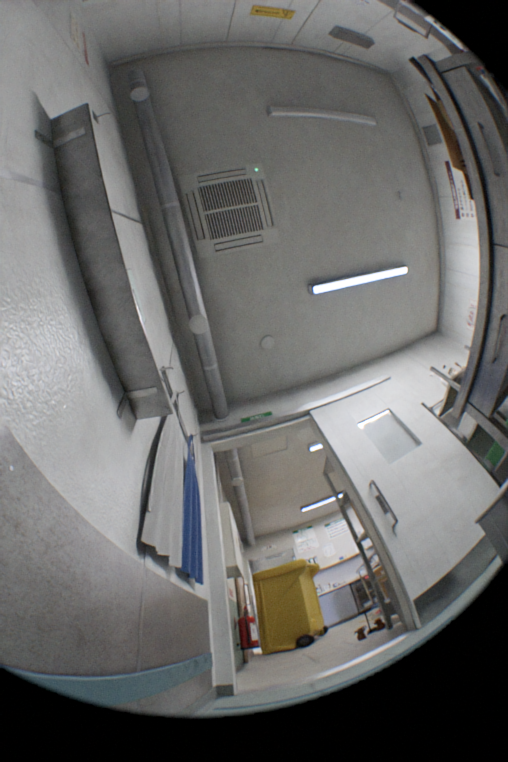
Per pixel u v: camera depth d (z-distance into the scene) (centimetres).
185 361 214.5
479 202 23.0
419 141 141.9
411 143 146.1
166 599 39.1
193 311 186.4
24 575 13.2
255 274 200.1
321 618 102.6
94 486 39.0
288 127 156.3
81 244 55.9
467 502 45.9
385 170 163.3
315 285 196.9
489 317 30.8
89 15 51.2
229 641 41.6
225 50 124.8
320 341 221.3
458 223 142.0
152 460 75.4
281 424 193.3
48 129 43.2
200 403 239.8
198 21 83.6
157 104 149.0
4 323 28.9
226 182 171.7
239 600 128.0
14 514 18.5
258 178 171.2
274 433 193.5
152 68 133.2
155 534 47.2
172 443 92.8
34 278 38.3
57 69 41.5
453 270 172.8
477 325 34.3
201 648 31.9
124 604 24.9
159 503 57.3
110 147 108.0
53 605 12.7
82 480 36.2
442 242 177.6
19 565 13.7
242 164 169.9
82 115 43.9
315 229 187.3
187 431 152.8
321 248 192.7
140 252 139.8
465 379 39.8
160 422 98.4
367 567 78.6
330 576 216.7
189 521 77.7
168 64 132.0
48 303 41.8
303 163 167.9
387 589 57.0
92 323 60.0
